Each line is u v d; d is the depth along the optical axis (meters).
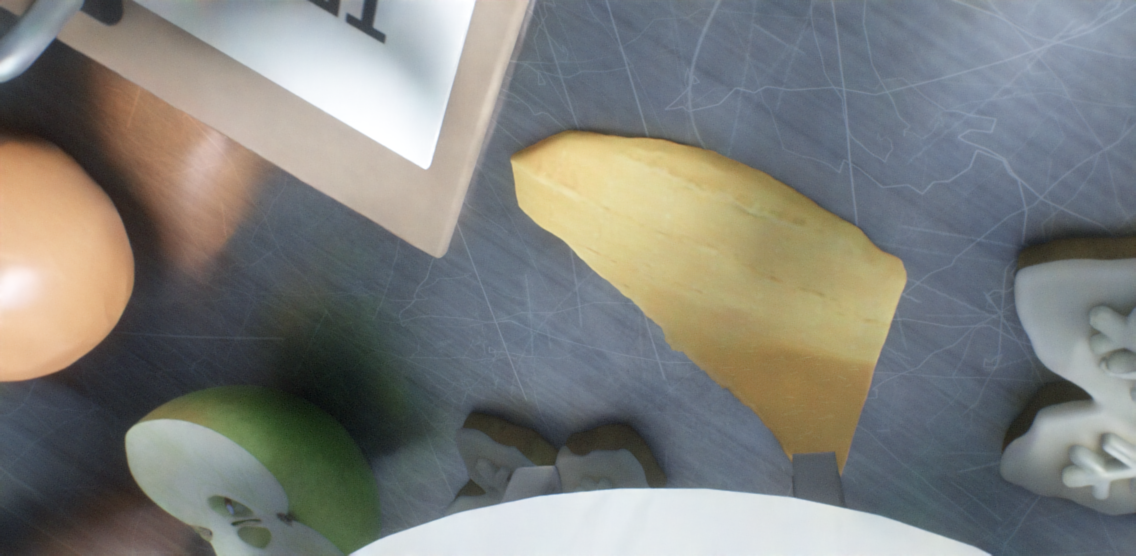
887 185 0.139
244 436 0.214
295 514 0.229
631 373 0.191
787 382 0.165
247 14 0.161
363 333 0.222
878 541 0.053
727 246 0.153
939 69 0.124
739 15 0.130
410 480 0.262
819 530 0.053
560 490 0.093
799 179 0.144
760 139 0.142
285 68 0.166
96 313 0.212
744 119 0.141
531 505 0.059
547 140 0.157
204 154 0.201
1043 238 0.134
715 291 0.162
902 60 0.125
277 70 0.167
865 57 0.127
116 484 0.303
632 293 0.172
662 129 0.148
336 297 0.217
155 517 0.302
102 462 0.305
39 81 0.208
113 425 0.313
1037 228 0.133
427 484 0.259
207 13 0.165
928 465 0.174
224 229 0.217
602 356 0.192
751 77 0.136
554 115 0.155
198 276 0.236
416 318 0.209
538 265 0.181
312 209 0.199
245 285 0.229
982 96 0.124
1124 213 0.127
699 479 0.206
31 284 0.196
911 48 0.124
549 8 0.142
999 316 0.146
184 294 0.244
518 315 0.194
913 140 0.132
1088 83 0.117
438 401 0.229
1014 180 0.130
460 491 0.248
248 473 0.221
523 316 0.193
